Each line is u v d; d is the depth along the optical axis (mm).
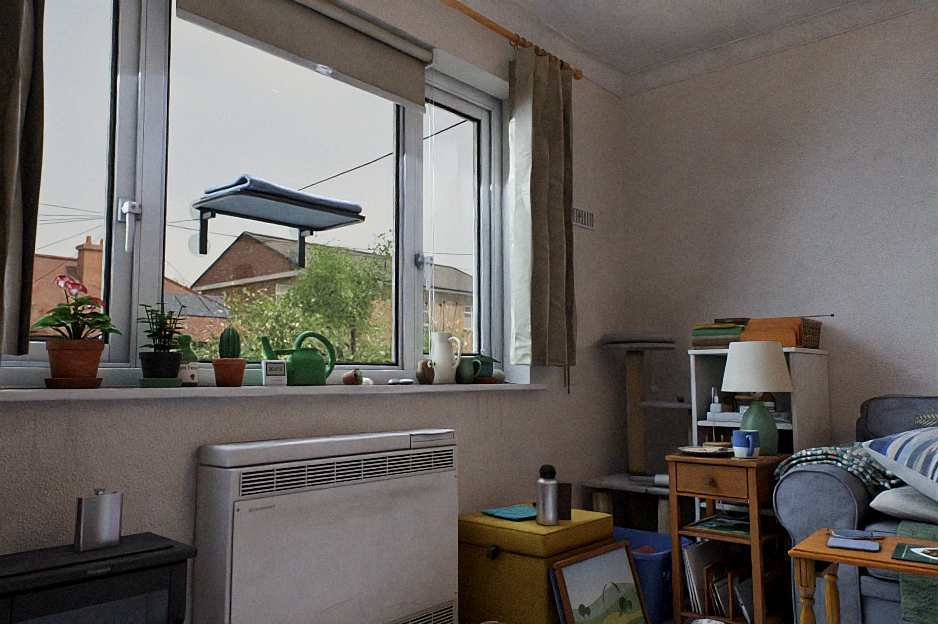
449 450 2389
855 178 3009
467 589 2444
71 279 1755
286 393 2059
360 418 2333
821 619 2201
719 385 3121
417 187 2817
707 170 3427
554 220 2981
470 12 2706
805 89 3162
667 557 2572
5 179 1459
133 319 1951
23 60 1558
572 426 3247
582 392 3325
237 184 1954
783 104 3218
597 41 3303
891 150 2931
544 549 2246
